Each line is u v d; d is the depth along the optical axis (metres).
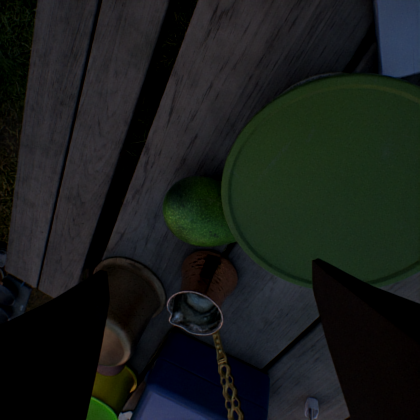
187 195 0.296
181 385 0.411
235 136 0.317
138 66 0.611
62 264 0.943
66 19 0.606
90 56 0.627
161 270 0.430
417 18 0.229
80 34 0.612
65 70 0.654
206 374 0.433
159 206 0.382
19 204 0.874
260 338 0.440
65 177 0.786
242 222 0.228
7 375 0.063
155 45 0.587
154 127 0.336
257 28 0.269
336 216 0.207
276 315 0.412
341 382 0.093
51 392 0.077
